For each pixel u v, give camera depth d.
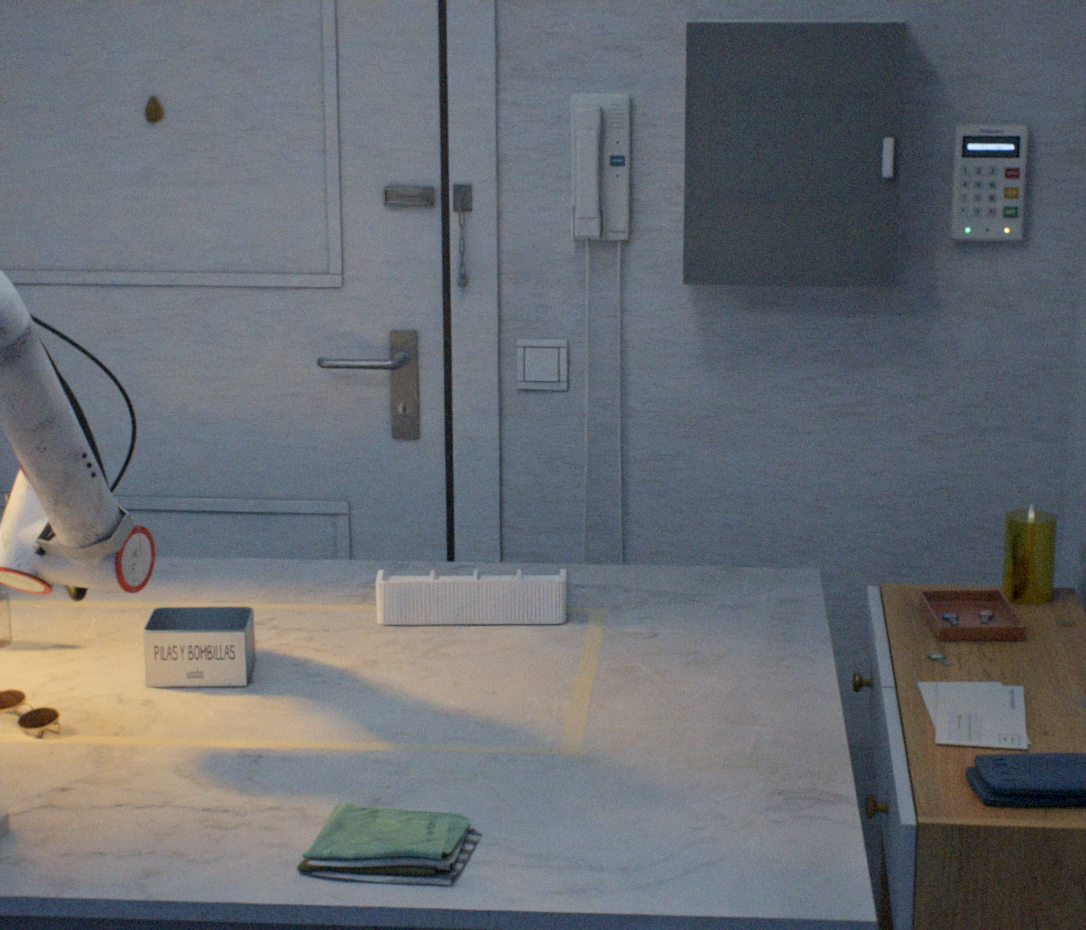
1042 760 2.528
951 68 3.339
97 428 3.621
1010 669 2.912
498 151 3.440
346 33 3.420
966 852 2.427
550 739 2.548
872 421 3.486
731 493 3.539
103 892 2.153
